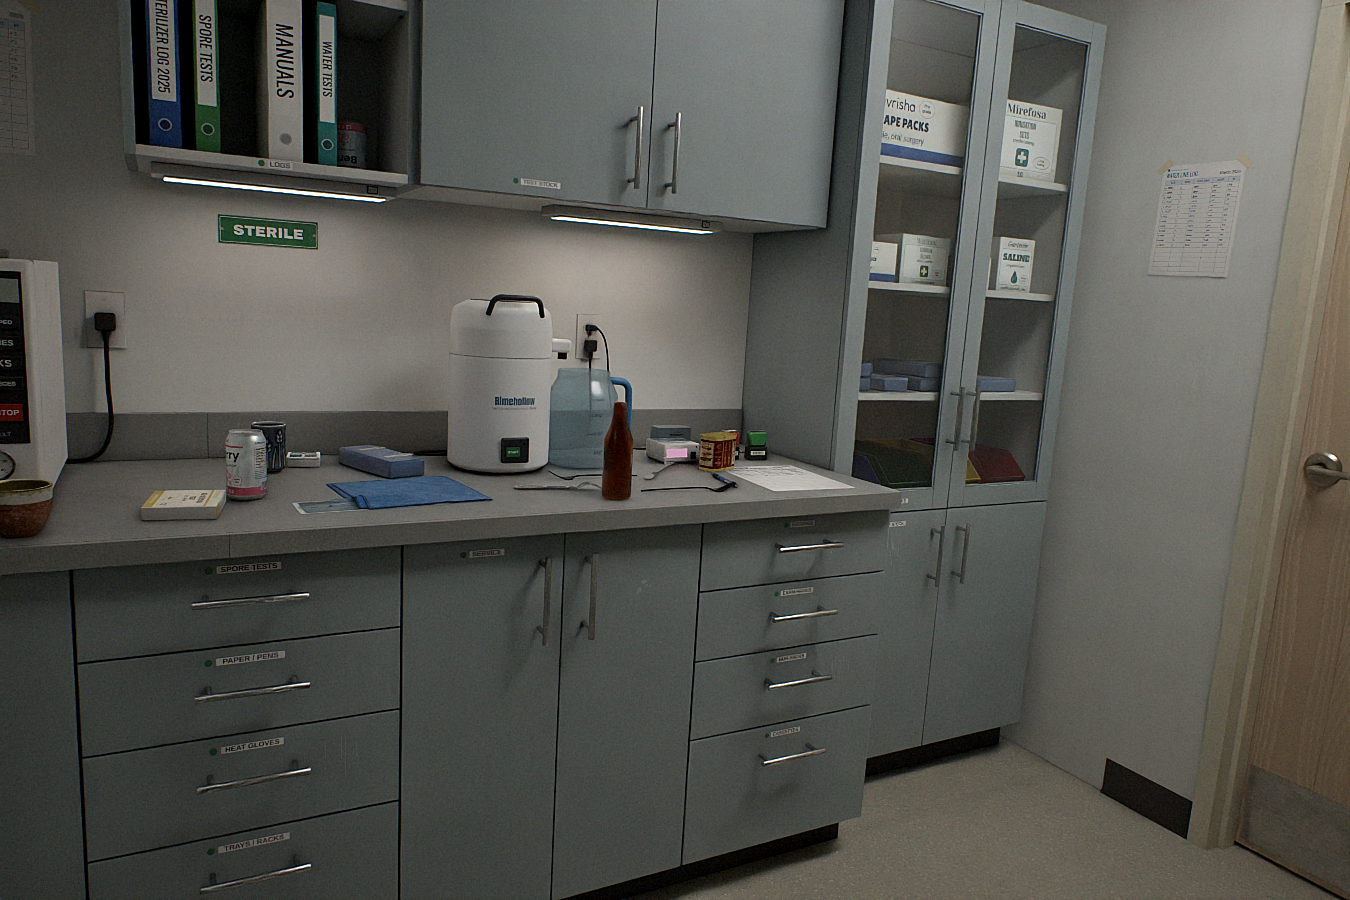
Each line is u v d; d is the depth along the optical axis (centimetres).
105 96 184.0
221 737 151.6
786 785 212.1
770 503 192.6
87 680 140.8
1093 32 248.5
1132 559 254.8
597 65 195.6
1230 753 235.6
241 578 148.8
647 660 188.3
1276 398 219.5
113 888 147.6
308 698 157.1
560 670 179.2
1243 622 228.0
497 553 168.8
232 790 153.7
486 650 171.1
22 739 138.0
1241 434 228.0
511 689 174.9
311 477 188.9
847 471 234.0
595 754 186.2
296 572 152.6
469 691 170.9
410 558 161.3
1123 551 257.1
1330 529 219.1
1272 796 232.4
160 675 145.5
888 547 245.1
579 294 238.5
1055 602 277.3
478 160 187.2
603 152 199.5
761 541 196.8
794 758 206.0
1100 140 259.6
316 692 157.6
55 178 182.4
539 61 189.7
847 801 222.3
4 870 139.9
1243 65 225.0
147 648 144.0
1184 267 239.3
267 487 177.7
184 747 149.0
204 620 147.2
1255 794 236.0
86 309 188.1
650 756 192.7
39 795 140.4
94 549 135.7
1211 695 235.3
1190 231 237.7
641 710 189.7
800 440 243.5
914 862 225.5
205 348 200.0
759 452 240.2
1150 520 249.8
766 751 207.5
